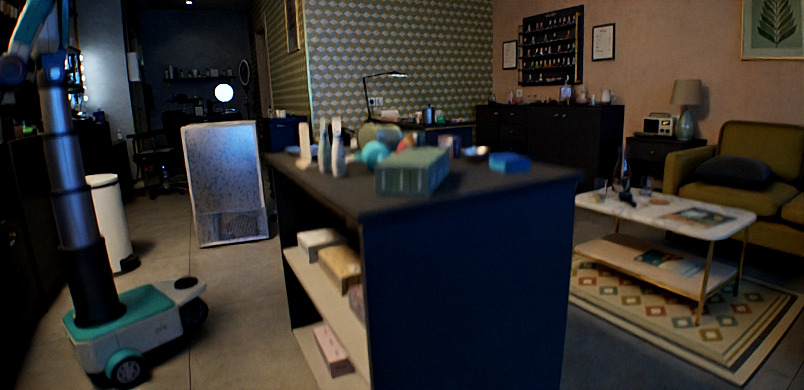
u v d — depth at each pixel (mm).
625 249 2026
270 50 5215
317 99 3797
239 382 1348
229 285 2114
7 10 1940
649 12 3003
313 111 3798
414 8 4130
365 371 774
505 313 840
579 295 1866
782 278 1835
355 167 1038
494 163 928
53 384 1250
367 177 899
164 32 6188
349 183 842
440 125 3088
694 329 1509
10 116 1688
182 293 1569
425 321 735
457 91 4578
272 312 1830
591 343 1499
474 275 776
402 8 4064
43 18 954
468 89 4650
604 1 3343
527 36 4190
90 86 4331
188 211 3641
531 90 4276
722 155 2231
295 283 1490
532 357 917
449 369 788
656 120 2951
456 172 918
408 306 709
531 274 860
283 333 1657
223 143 2584
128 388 1284
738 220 1569
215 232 2697
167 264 2405
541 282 882
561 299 931
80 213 1246
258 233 2775
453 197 702
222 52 6698
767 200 1871
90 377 1249
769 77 2323
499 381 873
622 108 3329
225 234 2695
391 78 4140
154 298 1515
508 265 819
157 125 6388
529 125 3917
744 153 2310
